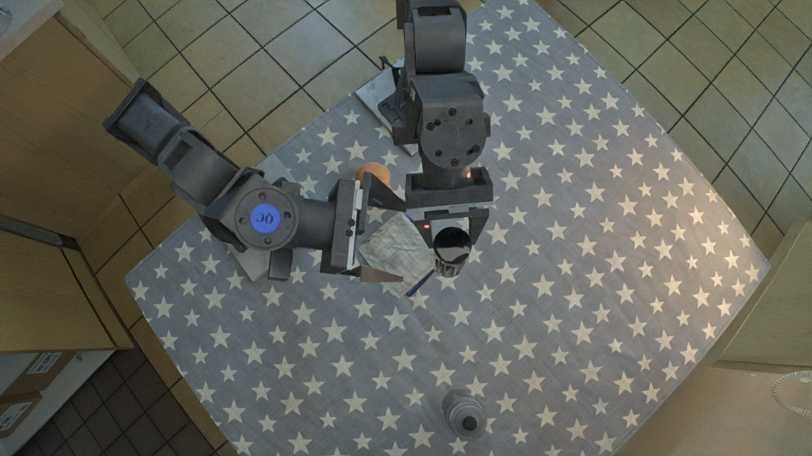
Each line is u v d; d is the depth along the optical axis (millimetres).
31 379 1286
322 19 1880
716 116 1795
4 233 1225
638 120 1014
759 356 1258
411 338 912
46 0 889
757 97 1824
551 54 1050
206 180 415
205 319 917
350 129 1005
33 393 1372
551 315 921
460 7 426
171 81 1824
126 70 1397
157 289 930
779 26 1927
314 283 934
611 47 1859
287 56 1841
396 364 901
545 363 900
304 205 464
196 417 1535
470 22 1067
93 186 1554
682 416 1011
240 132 1767
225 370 896
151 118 479
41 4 887
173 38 1875
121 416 1527
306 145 998
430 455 862
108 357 1577
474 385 892
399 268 928
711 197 975
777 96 1830
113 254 1664
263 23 1880
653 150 999
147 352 1583
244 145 1755
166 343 906
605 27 1882
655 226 960
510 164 988
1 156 1093
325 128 1006
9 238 1237
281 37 1862
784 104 1821
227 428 870
